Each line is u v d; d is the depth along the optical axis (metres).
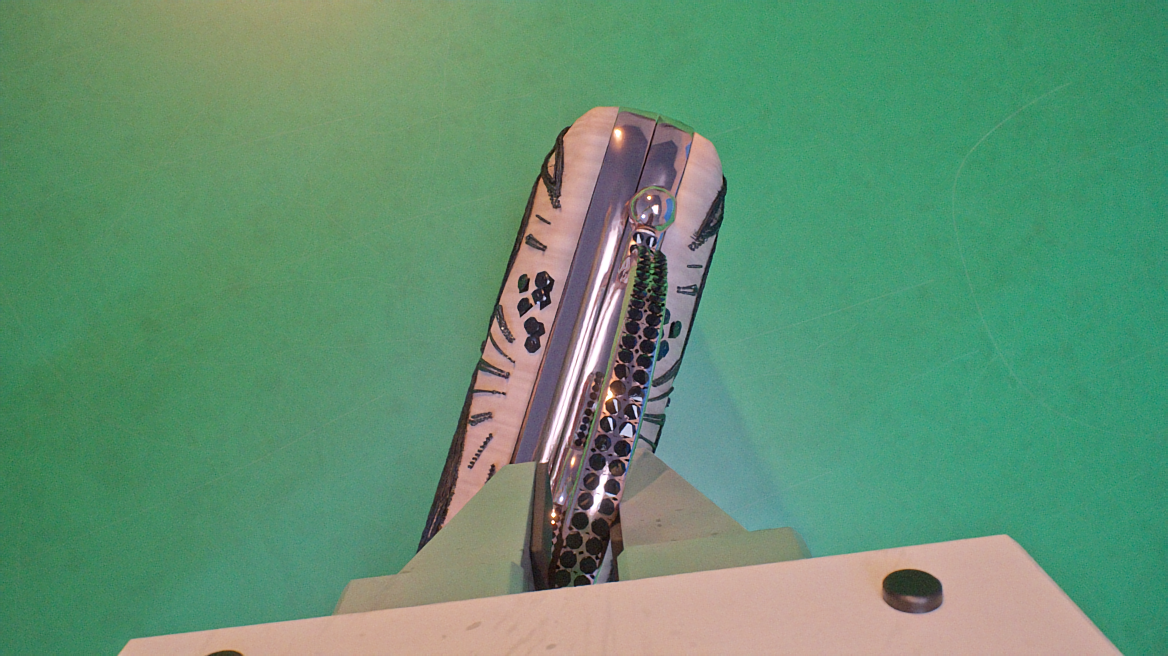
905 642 0.087
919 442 0.351
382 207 0.350
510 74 0.361
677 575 0.104
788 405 0.349
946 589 0.095
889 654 0.086
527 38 0.364
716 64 0.367
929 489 0.348
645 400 0.150
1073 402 0.357
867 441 0.349
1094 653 0.082
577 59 0.364
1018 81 0.375
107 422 0.332
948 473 0.350
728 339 0.351
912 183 0.365
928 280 0.360
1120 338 0.362
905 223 0.363
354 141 0.353
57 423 0.331
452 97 0.358
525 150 0.357
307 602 0.328
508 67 0.361
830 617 0.093
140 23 0.354
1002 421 0.354
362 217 0.349
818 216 0.361
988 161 0.369
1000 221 0.366
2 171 0.343
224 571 0.327
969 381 0.355
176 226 0.344
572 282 0.227
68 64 0.350
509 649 0.094
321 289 0.344
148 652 0.102
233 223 0.345
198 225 0.344
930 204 0.365
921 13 0.376
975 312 0.359
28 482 0.327
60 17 0.353
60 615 0.321
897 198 0.364
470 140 0.356
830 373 0.352
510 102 0.359
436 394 0.341
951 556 0.100
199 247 0.343
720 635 0.092
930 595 0.091
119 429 0.332
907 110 0.370
